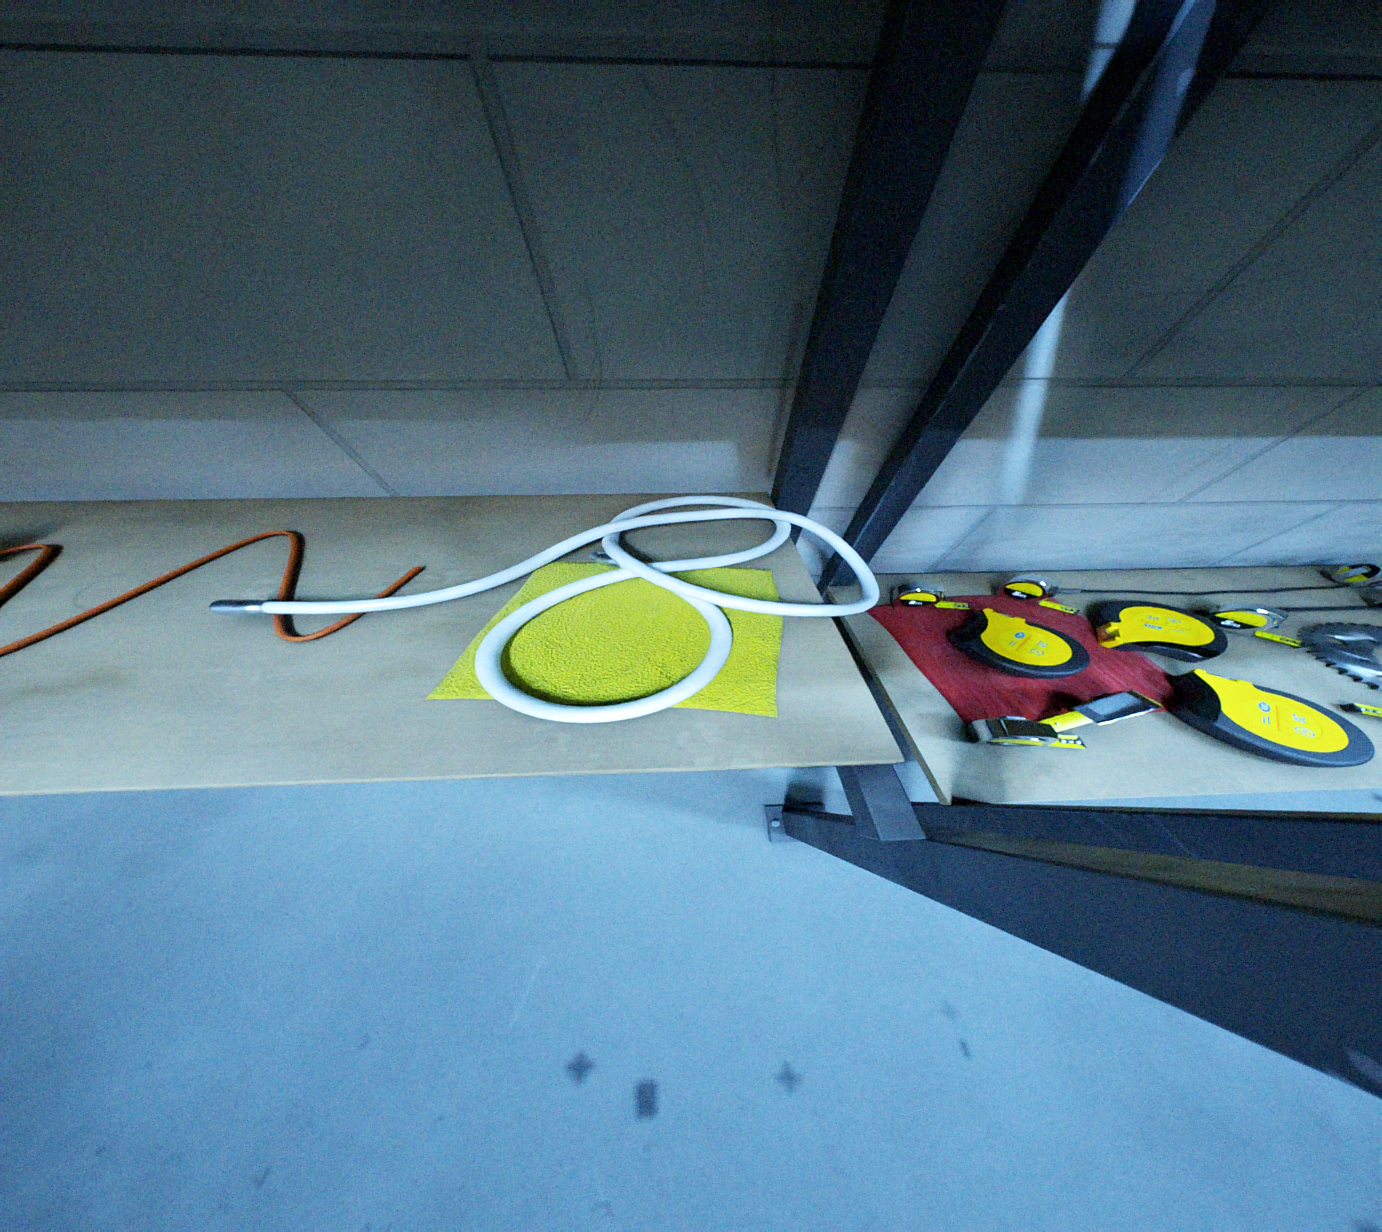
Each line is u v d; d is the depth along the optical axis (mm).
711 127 222
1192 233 272
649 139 225
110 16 185
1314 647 522
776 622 281
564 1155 318
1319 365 364
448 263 273
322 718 218
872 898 455
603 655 255
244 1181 309
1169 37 176
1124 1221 296
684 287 291
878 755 201
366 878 469
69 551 357
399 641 266
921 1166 315
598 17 189
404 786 556
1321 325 331
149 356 321
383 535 383
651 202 249
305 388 350
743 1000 389
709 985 397
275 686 236
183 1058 358
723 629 259
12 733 210
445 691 231
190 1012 381
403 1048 363
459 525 400
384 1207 300
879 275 248
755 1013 382
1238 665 503
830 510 528
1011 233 269
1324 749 384
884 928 433
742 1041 367
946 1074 352
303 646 262
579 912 444
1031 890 131
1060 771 390
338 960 411
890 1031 373
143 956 413
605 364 340
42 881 466
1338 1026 68
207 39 191
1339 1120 333
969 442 431
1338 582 646
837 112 218
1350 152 239
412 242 262
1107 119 201
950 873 173
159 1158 317
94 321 298
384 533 386
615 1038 369
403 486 461
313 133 219
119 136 217
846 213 229
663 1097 342
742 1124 331
